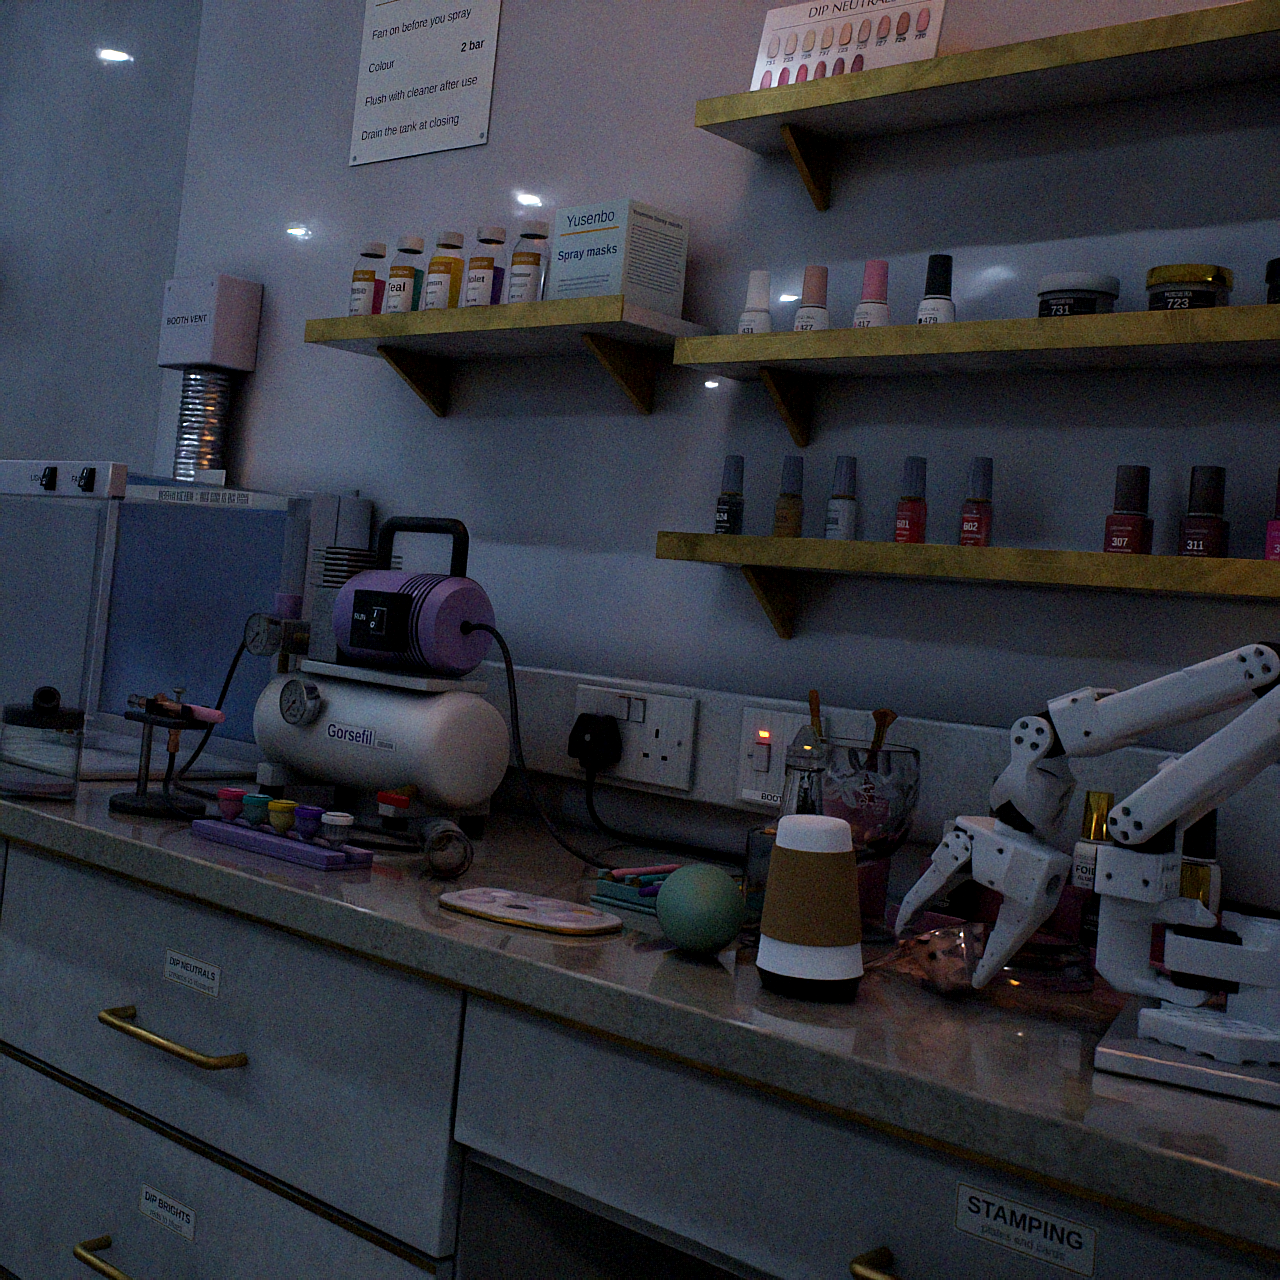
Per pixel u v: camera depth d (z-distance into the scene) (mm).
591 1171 1030
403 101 2023
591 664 1723
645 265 1609
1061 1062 914
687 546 1518
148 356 2397
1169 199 1346
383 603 1584
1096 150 1395
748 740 1507
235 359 2155
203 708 1508
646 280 1610
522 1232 1171
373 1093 1173
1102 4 1405
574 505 1763
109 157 2529
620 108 1776
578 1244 1214
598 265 1613
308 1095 1220
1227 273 1249
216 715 1491
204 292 2150
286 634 1736
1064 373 1394
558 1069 1057
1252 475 1278
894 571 1366
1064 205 1409
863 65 1483
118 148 2514
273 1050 1253
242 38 2279
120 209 2492
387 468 1977
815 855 1015
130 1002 1387
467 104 1942
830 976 1006
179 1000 1340
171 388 2310
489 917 1162
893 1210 886
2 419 2672
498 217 1890
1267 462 1271
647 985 1007
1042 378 1407
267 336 2169
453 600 1590
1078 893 1235
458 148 1949
